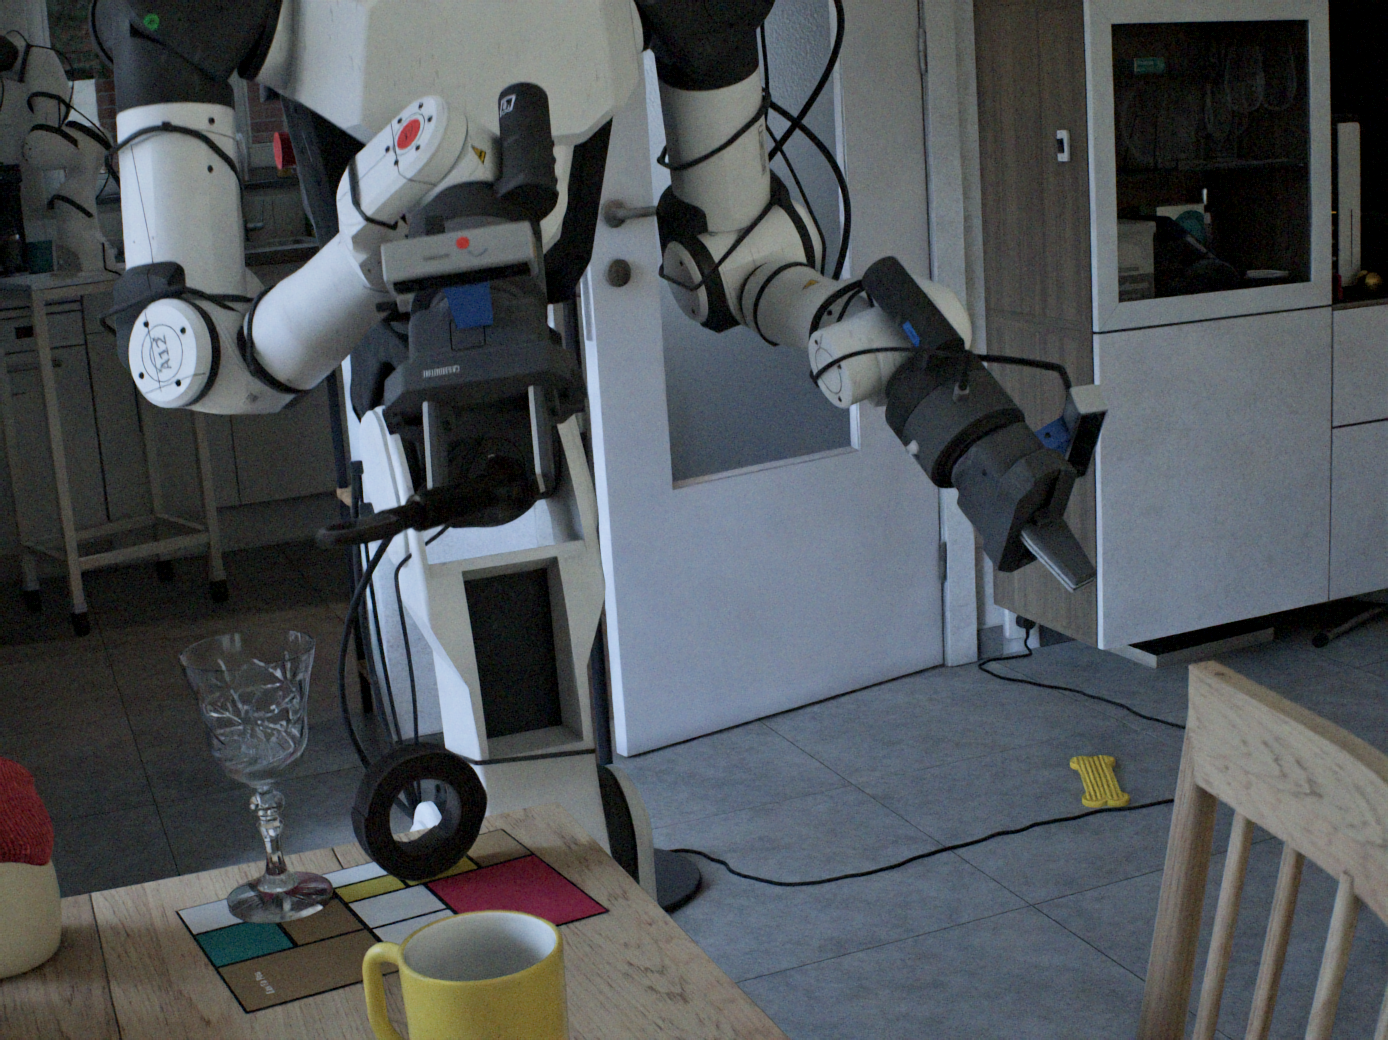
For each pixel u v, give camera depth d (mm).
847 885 2907
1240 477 3674
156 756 3732
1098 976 2538
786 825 3169
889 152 3677
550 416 1104
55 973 1080
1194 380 3584
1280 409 3682
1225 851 2919
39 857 1079
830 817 3191
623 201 3342
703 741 3621
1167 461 3595
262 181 5905
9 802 1064
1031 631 4040
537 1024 854
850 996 2541
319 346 1266
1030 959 2607
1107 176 3418
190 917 1152
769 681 3711
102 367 5257
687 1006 1000
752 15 1480
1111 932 2670
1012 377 3791
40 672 4390
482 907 1144
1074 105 3429
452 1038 846
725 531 3589
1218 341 3589
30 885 1078
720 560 3593
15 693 4229
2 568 5316
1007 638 4035
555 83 1370
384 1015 919
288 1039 988
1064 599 3726
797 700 3760
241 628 4677
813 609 3747
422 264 1059
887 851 3028
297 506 5623
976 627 3980
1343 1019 2351
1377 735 3364
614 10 1385
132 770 3655
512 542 3553
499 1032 845
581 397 1112
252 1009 1023
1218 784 1099
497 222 1138
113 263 4681
